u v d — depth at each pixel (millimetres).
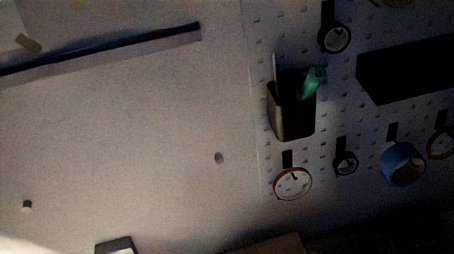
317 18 716
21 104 717
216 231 1066
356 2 712
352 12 723
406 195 1158
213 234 1072
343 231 1162
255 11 682
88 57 678
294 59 759
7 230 902
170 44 697
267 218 1079
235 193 989
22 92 703
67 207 898
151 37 691
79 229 950
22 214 882
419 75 797
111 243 992
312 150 922
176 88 769
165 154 864
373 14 735
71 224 934
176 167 894
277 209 1064
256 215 1061
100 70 711
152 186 914
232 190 980
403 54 803
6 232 906
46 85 705
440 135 990
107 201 913
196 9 680
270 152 897
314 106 740
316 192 1056
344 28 694
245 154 915
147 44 687
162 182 913
